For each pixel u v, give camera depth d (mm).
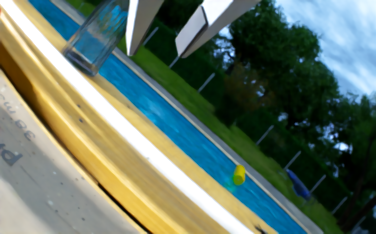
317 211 10606
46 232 123
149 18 119
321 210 13298
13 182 132
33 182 146
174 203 311
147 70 8017
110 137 336
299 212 6826
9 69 294
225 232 339
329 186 18302
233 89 12012
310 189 18564
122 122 386
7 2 425
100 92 456
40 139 188
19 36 364
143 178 309
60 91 331
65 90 346
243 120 19369
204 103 14760
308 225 6083
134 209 268
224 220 360
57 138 284
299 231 5138
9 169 137
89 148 276
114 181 271
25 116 195
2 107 177
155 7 112
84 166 277
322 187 18420
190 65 19900
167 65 20210
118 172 277
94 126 326
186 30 151
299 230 5144
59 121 281
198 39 145
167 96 7036
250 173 6348
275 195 6295
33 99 287
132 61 7839
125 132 380
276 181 8716
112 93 506
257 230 436
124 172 287
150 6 111
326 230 7373
